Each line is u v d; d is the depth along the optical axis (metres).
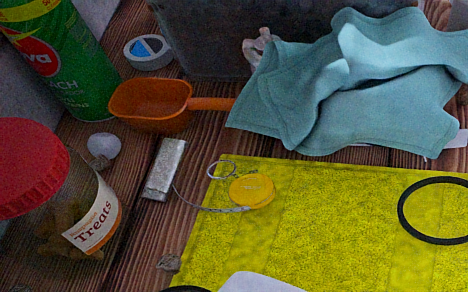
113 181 0.568
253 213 0.530
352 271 0.490
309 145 0.517
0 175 0.402
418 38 0.493
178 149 0.545
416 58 0.483
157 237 0.529
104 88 0.578
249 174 0.535
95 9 0.673
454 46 0.531
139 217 0.542
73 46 0.523
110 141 0.566
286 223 0.521
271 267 0.498
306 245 0.507
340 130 0.498
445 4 0.670
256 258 0.504
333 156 0.563
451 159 0.550
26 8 0.472
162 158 0.546
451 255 0.491
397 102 0.477
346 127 0.495
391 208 0.520
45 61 0.525
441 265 0.487
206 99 0.559
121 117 0.562
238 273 0.398
